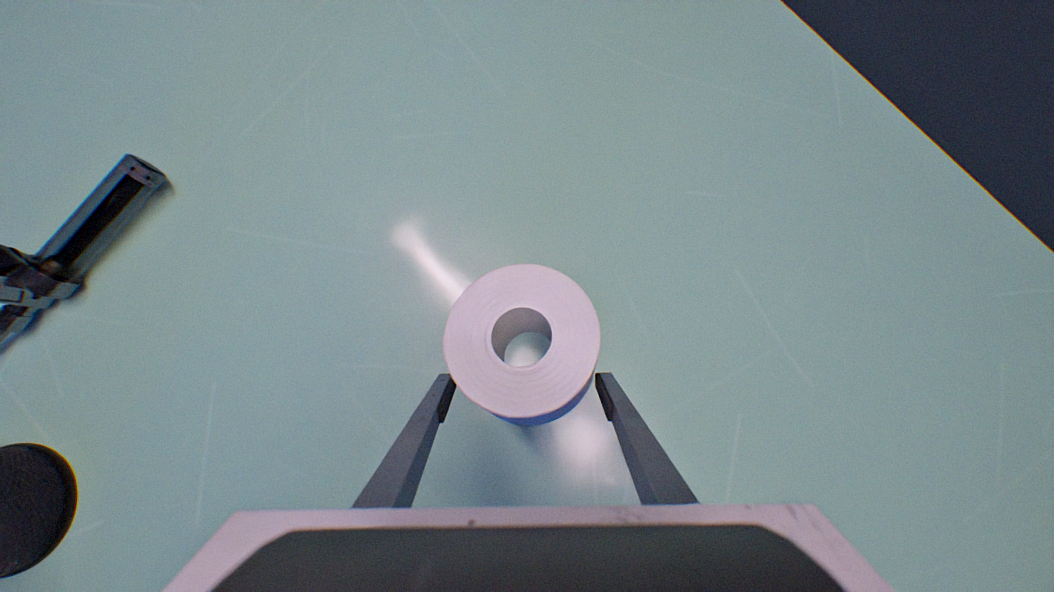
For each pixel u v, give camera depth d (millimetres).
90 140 335
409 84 351
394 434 298
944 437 307
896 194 344
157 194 328
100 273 315
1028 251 337
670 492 114
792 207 339
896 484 300
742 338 318
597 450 300
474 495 292
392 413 301
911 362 317
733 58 364
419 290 318
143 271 316
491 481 294
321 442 296
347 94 348
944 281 330
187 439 294
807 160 347
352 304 315
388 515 71
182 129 339
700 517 70
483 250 326
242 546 64
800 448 303
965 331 323
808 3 361
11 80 343
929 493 300
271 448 294
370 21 362
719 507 72
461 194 334
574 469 297
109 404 297
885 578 288
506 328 200
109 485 287
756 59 365
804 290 326
